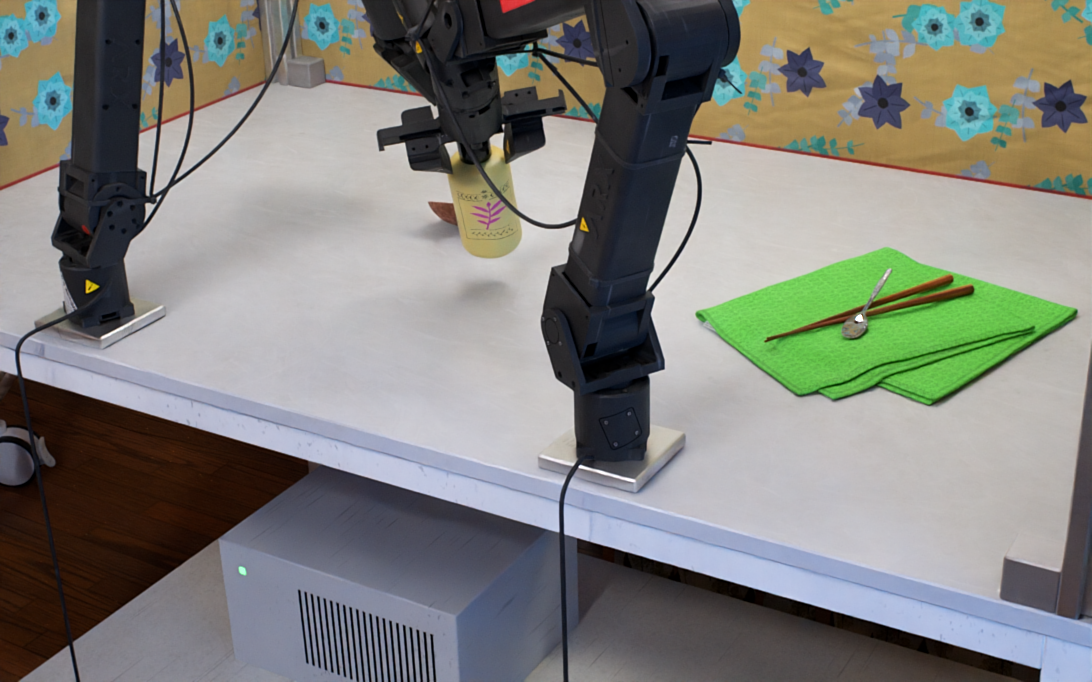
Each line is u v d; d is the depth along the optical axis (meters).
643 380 1.287
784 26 1.935
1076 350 1.476
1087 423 1.036
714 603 2.239
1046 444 1.319
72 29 1.987
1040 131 1.827
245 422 1.455
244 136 2.104
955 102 1.864
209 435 3.200
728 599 2.247
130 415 3.284
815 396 1.406
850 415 1.373
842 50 1.910
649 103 1.095
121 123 1.498
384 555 2.022
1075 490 1.058
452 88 1.349
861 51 1.898
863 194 1.857
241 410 1.437
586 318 1.232
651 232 1.203
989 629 1.145
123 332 1.542
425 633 1.936
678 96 1.109
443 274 1.671
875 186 1.880
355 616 1.989
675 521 1.237
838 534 1.204
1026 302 1.559
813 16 1.912
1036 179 1.851
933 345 1.459
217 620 2.227
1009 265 1.659
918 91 1.882
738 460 1.308
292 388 1.442
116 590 2.710
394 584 1.963
